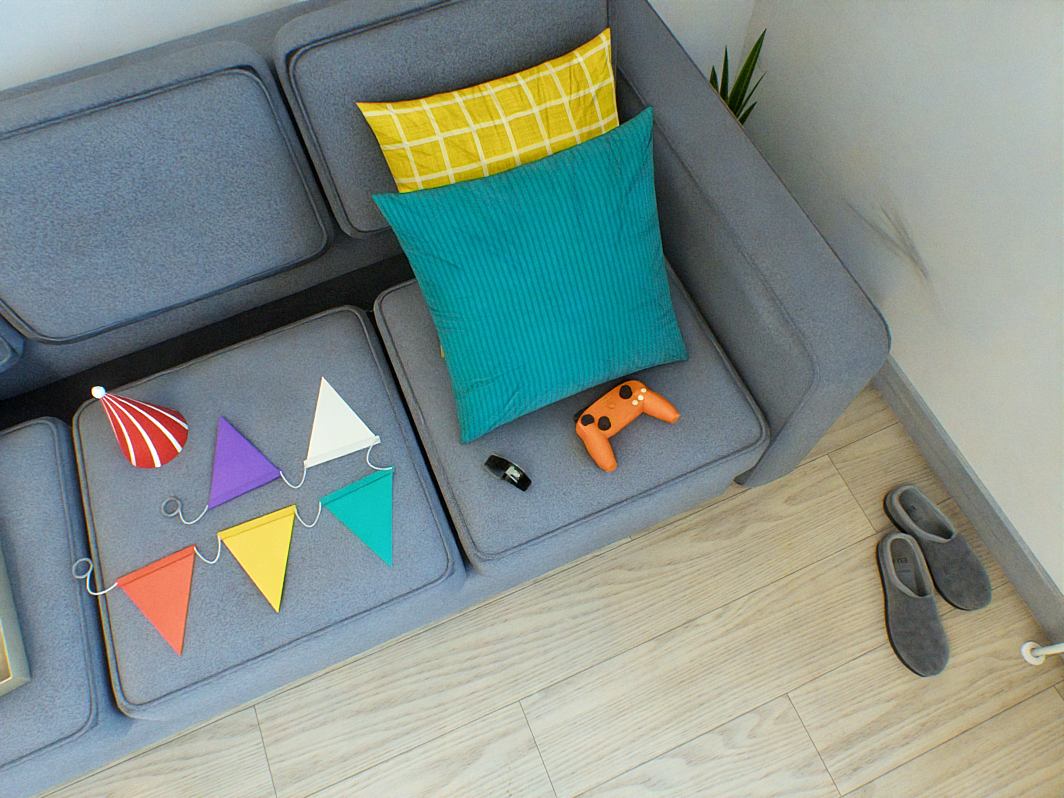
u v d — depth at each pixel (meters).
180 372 1.188
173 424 1.107
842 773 1.310
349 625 1.026
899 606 1.381
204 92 0.946
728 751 1.330
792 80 1.530
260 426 1.138
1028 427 1.274
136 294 1.110
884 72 1.283
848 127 1.423
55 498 1.110
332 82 0.989
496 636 1.427
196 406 1.153
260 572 1.034
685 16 1.506
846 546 1.485
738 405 1.142
